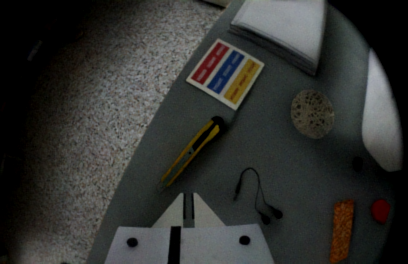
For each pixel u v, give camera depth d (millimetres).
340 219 248
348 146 260
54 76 1184
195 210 157
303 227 270
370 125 222
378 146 208
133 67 1107
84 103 1145
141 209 298
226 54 280
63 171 1166
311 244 268
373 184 251
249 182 281
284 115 274
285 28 243
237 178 282
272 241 276
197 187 289
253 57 275
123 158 1114
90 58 1144
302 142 271
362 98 252
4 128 1145
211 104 286
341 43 254
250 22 250
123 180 301
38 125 1198
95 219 1140
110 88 1123
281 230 275
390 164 203
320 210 267
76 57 1160
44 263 1217
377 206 230
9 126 1257
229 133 283
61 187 1169
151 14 1096
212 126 280
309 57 242
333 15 251
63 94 1168
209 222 141
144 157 297
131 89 1108
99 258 308
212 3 1040
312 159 269
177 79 291
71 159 1157
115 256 86
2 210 1287
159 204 295
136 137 1104
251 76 276
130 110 1108
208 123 279
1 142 1276
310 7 234
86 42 1152
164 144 293
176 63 1078
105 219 305
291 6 240
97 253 308
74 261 1170
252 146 280
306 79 268
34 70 1220
